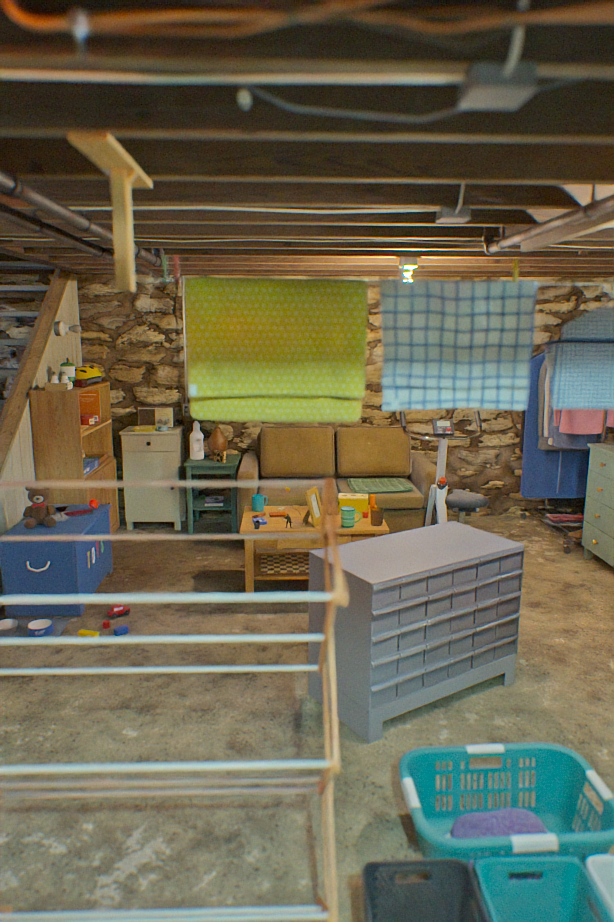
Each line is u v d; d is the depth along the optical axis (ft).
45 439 14.252
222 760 8.255
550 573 14.646
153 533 17.426
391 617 8.458
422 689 9.003
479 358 6.142
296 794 7.655
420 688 8.986
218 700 9.590
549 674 10.344
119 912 5.329
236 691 9.830
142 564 15.127
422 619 8.795
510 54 3.591
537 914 5.462
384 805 7.483
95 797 7.596
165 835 7.029
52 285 15.898
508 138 4.966
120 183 5.686
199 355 5.965
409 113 4.865
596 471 14.845
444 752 7.158
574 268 15.899
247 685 9.997
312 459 17.329
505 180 6.385
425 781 7.155
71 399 14.101
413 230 10.365
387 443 17.453
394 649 8.585
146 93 4.782
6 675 10.264
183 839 6.974
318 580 9.204
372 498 14.148
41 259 13.795
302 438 17.413
